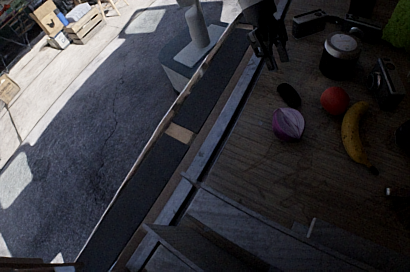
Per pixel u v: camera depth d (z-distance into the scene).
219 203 0.185
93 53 2.116
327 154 0.337
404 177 0.249
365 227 0.238
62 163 1.262
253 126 0.432
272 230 0.153
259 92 0.481
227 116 0.471
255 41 0.386
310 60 0.485
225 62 0.701
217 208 0.183
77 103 1.630
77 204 1.026
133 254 0.341
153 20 2.097
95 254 0.429
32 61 2.890
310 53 0.498
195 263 0.158
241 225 0.165
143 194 0.501
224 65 0.694
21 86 2.427
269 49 0.386
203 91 0.652
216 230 0.170
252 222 0.164
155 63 1.586
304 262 0.127
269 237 0.151
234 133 0.438
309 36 0.537
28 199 1.158
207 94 0.639
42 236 0.950
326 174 0.317
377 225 0.230
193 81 0.701
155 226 0.209
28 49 3.521
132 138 1.198
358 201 0.266
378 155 0.293
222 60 0.712
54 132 1.503
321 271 0.118
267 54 0.382
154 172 0.532
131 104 1.386
